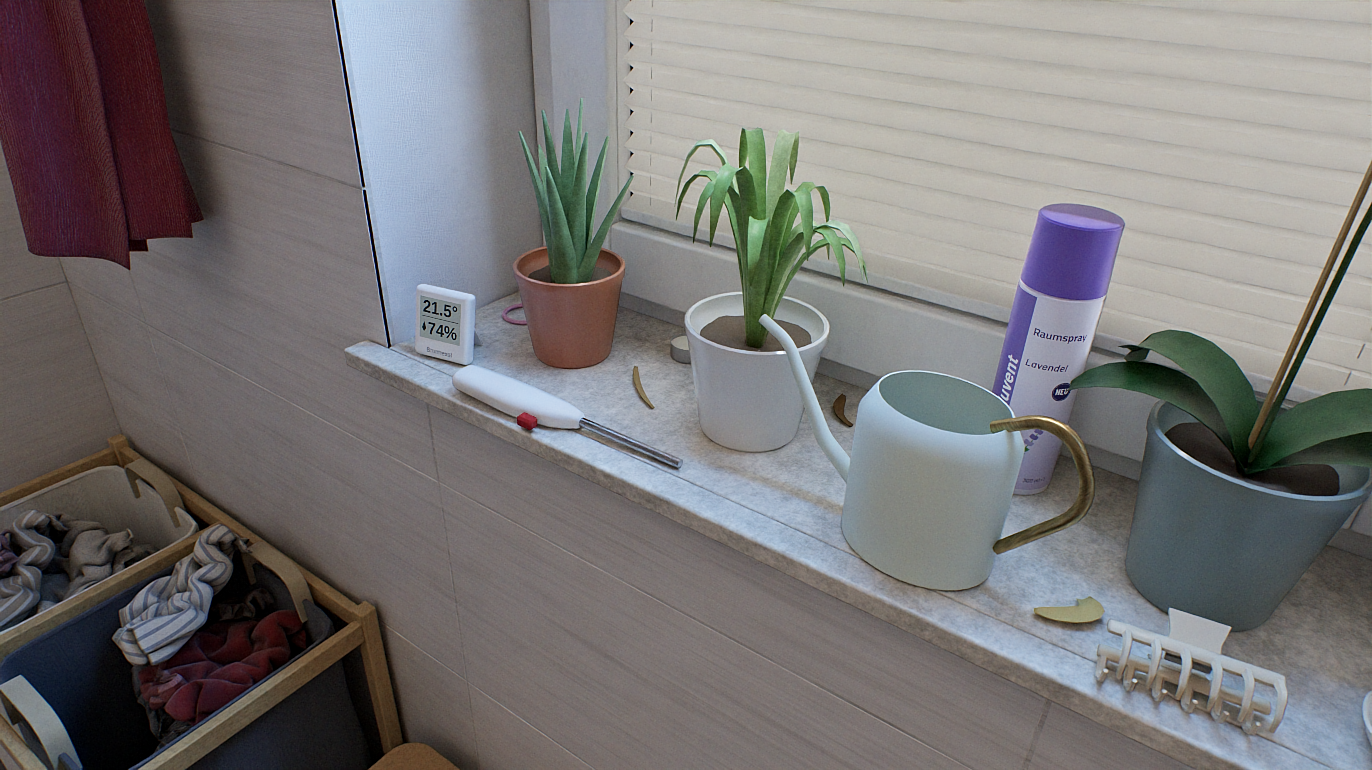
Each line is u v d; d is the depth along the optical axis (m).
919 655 0.597
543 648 0.899
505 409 0.729
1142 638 0.489
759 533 0.610
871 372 0.766
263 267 0.923
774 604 0.664
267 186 0.853
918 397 0.599
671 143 0.827
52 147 0.826
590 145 0.852
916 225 0.710
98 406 1.387
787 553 0.593
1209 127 0.571
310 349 0.935
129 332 1.230
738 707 0.743
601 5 0.778
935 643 0.546
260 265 0.926
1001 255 0.670
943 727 0.611
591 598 0.809
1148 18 0.565
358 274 0.820
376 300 0.820
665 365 0.824
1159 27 0.561
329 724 1.115
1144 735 0.483
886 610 0.559
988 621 0.542
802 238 0.616
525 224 0.946
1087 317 0.584
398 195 0.796
